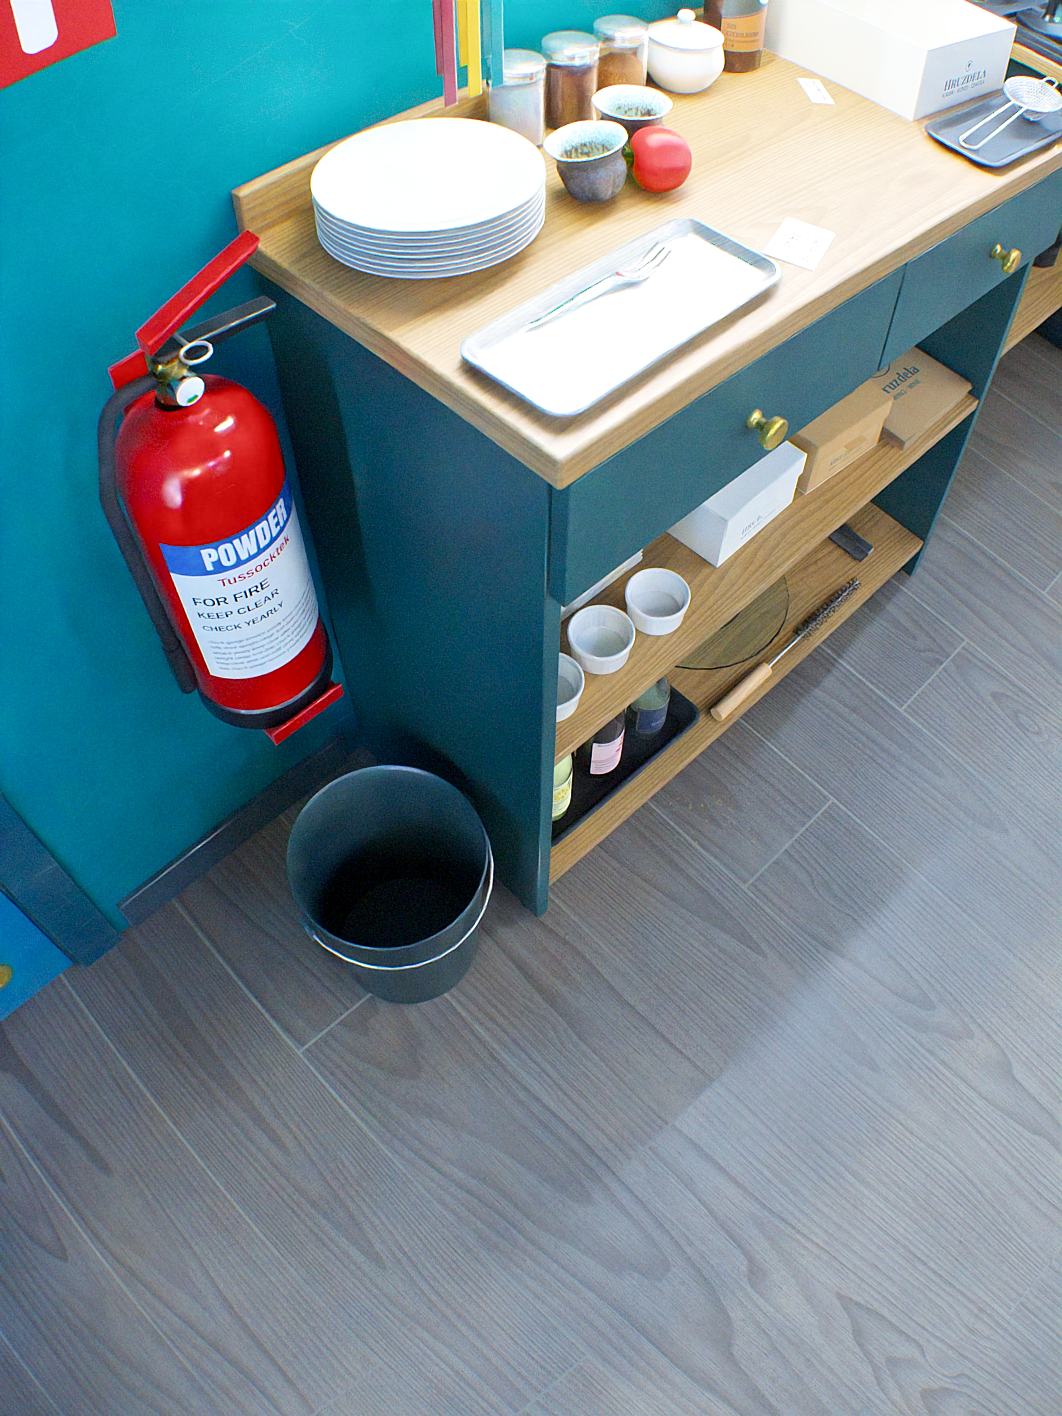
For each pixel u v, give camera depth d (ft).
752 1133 4.470
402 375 2.824
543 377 2.588
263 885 5.083
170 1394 3.813
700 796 5.326
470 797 4.346
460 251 2.670
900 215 3.037
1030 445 6.627
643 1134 4.480
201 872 5.070
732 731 5.512
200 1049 4.660
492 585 3.197
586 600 4.178
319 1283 4.122
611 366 2.611
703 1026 4.732
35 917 4.359
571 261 2.852
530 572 2.967
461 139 2.884
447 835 4.649
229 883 5.086
